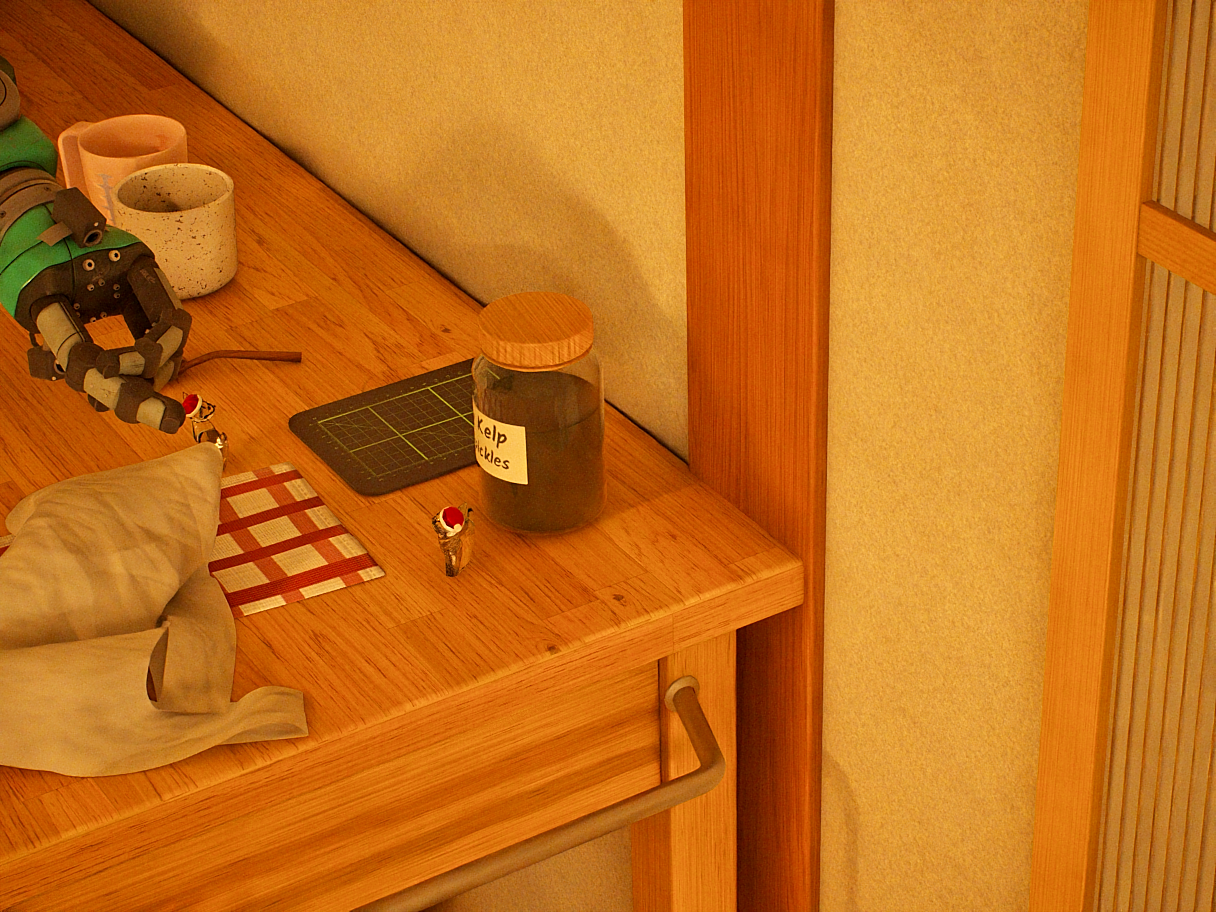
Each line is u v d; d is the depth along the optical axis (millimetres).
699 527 1853
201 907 1733
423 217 2204
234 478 1917
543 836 1726
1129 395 1427
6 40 2639
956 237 1580
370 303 2148
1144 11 1322
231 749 1652
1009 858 1726
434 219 2187
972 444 1627
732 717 1905
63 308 1520
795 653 1862
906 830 1827
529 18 1950
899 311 1653
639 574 1805
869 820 1866
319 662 1728
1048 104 1471
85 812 1603
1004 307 1559
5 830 1591
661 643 1777
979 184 1545
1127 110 1354
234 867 1733
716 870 1964
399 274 2189
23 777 1634
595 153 1924
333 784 1748
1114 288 1404
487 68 2029
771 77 1677
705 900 1971
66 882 1599
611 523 1860
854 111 1632
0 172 1575
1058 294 1512
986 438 1613
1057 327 1522
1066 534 1503
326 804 1752
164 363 1535
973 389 1610
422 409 1994
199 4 2488
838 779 1886
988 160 1532
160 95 2514
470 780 1811
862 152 1637
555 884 2373
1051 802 1594
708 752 1796
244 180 2350
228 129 2443
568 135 1951
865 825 1873
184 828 1629
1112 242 1395
